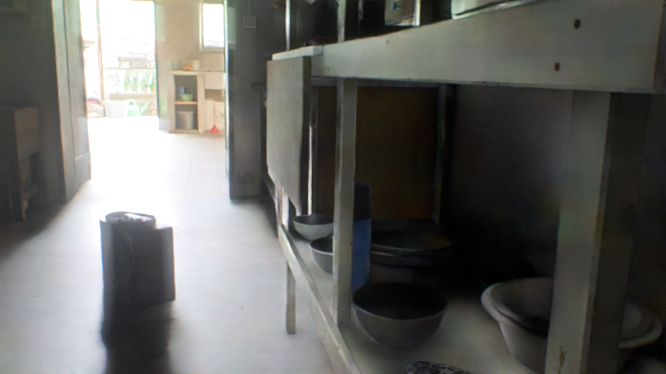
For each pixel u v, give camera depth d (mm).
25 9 3438
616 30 330
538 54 408
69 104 3891
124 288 2226
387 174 2059
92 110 9933
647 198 1083
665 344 1048
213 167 5286
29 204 3722
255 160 3975
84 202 3810
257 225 3325
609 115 367
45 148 3676
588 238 390
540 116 1423
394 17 1677
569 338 413
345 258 1154
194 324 2014
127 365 1727
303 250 1663
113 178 4662
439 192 1969
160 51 8258
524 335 970
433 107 2046
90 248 2840
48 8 3514
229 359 1774
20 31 3517
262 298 2257
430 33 602
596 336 396
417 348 1081
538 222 1442
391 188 2073
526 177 1492
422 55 626
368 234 1277
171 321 2034
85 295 2252
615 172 374
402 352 1065
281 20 3830
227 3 3726
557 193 1361
